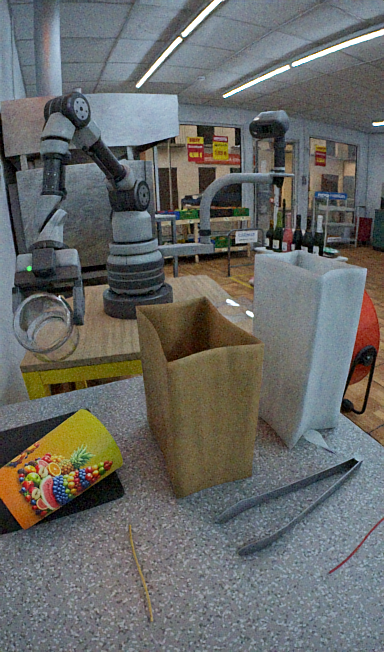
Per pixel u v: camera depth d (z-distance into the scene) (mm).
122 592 230
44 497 273
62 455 296
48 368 586
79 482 298
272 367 404
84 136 512
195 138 4830
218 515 303
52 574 241
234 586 232
